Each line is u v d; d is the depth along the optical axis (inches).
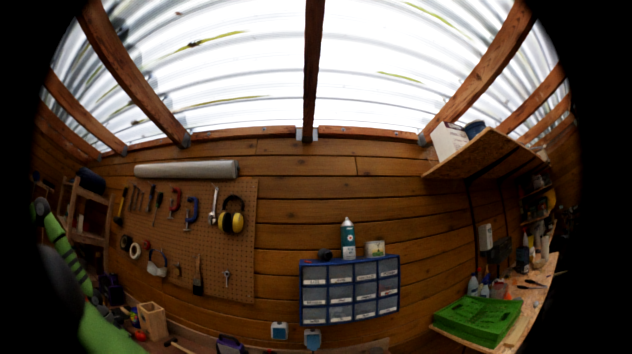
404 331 21.21
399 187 33.86
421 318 22.10
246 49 21.02
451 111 25.81
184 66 20.84
